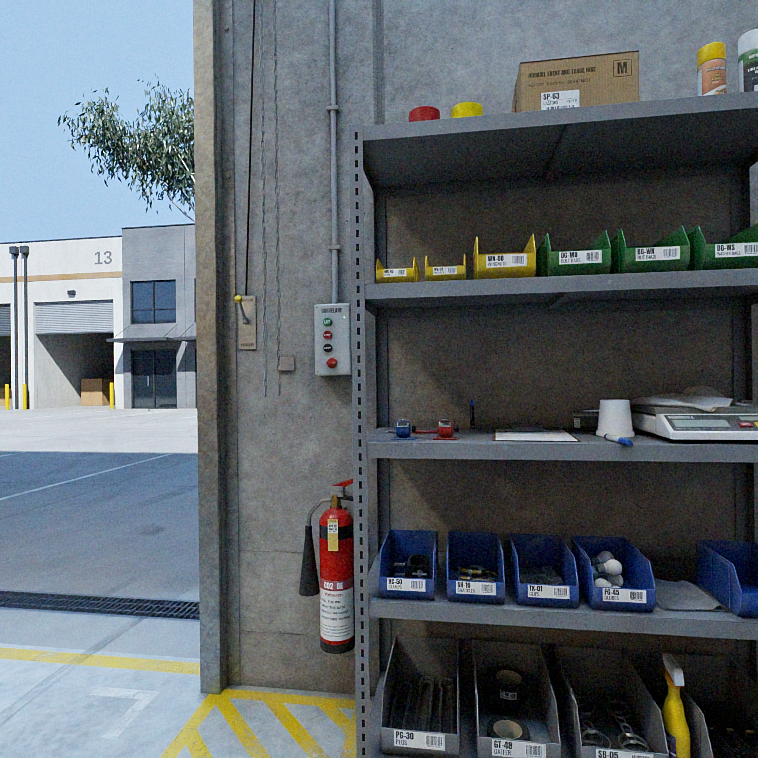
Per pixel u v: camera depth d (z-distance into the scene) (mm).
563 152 1516
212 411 1867
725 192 1665
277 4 1900
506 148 1532
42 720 1731
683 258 1284
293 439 1888
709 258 1275
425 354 1814
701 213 1676
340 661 1860
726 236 1665
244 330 1912
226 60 1925
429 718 1503
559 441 1359
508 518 1769
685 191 1684
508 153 1567
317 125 1876
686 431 1288
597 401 1725
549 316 1749
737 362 1653
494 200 1778
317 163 1876
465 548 1600
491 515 1778
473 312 1780
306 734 1647
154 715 1750
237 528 1916
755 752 1395
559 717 1564
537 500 1755
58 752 1581
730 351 1662
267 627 1903
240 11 1922
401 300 1647
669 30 1692
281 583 1895
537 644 1754
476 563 1594
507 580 1530
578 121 1314
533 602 1351
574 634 1735
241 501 1919
